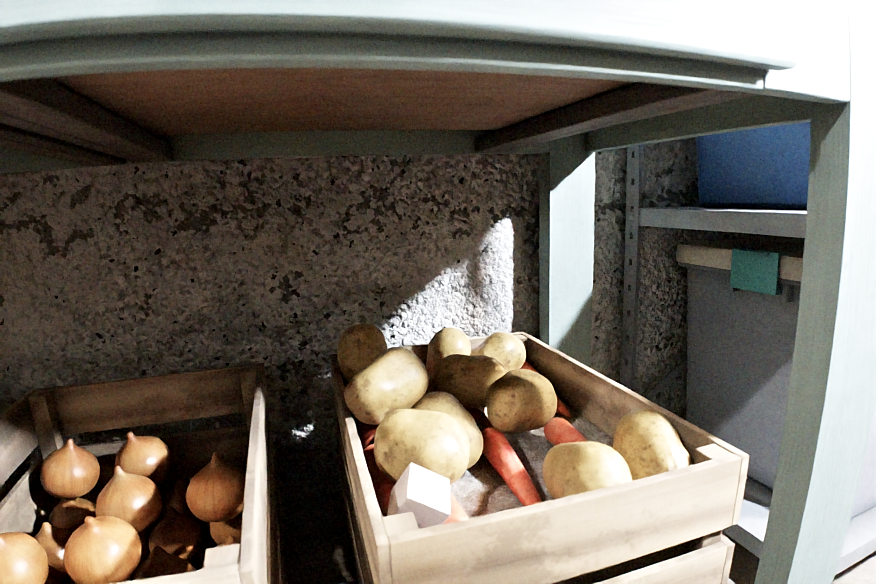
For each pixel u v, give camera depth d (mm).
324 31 238
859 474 451
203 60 231
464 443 457
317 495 895
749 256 772
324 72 359
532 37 260
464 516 418
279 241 794
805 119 465
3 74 206
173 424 800
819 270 405
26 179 672
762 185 762
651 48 280
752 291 805
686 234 1021
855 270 391
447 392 612
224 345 800
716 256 847
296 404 854
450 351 729
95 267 721
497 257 907
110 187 712
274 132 700
